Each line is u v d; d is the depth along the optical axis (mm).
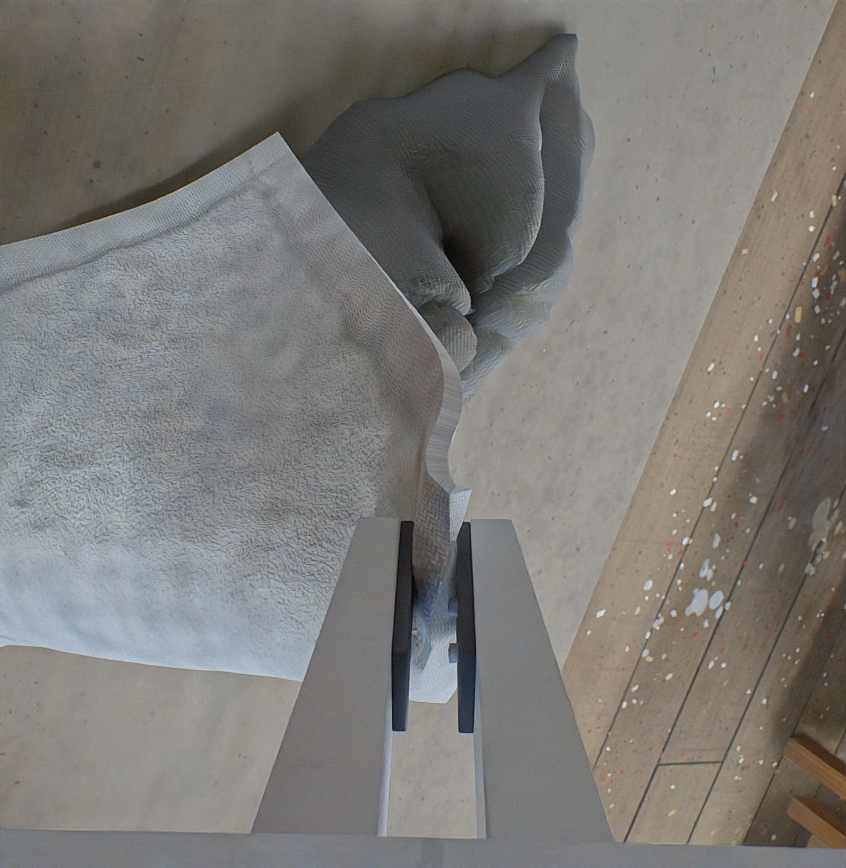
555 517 368
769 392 1678
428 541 146
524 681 124
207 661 187
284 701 330
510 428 341
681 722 1869
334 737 115
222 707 317
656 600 1705
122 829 313
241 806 335
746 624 1873
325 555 173
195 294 223
